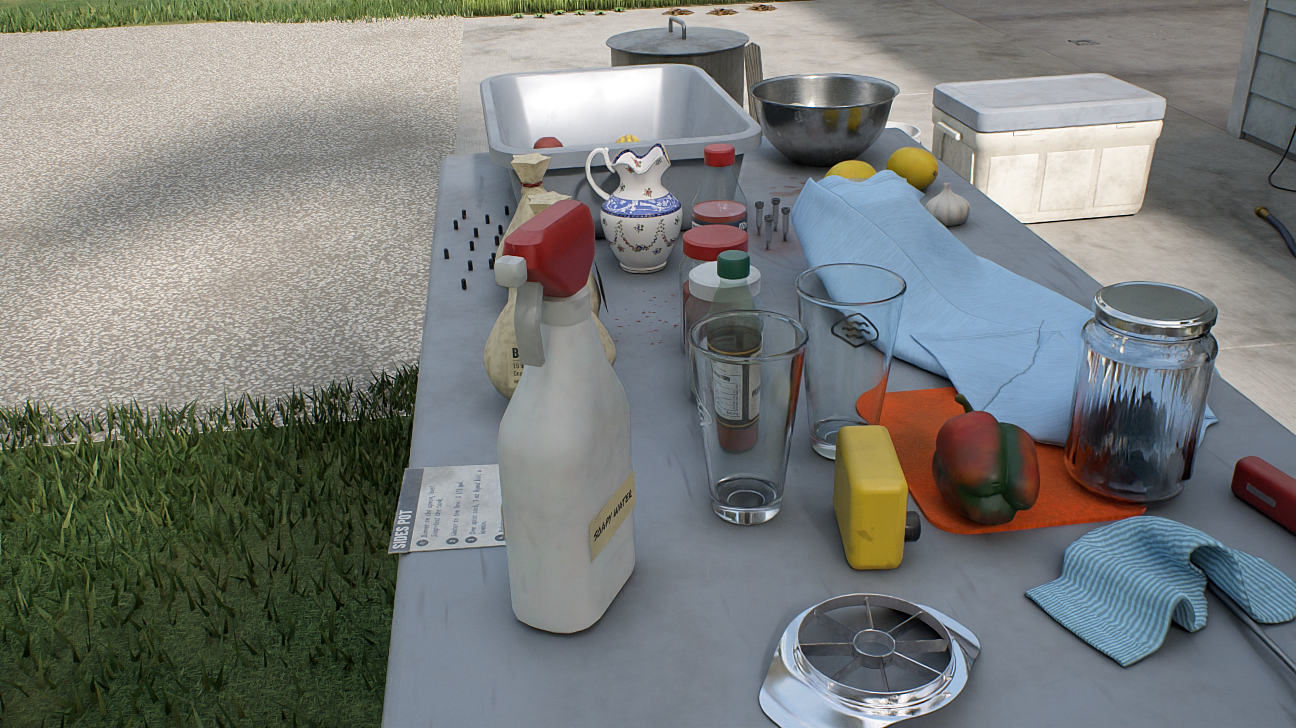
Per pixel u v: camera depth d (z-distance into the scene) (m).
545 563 0.756
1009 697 0.719
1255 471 0.886
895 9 7.340
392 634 0.801
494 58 6.316
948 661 0.750
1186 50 5.971
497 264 0.663
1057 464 0.956
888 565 0.833
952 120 3.671
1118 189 3.644
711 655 0.762
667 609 0.807
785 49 6.301
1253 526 0.875
